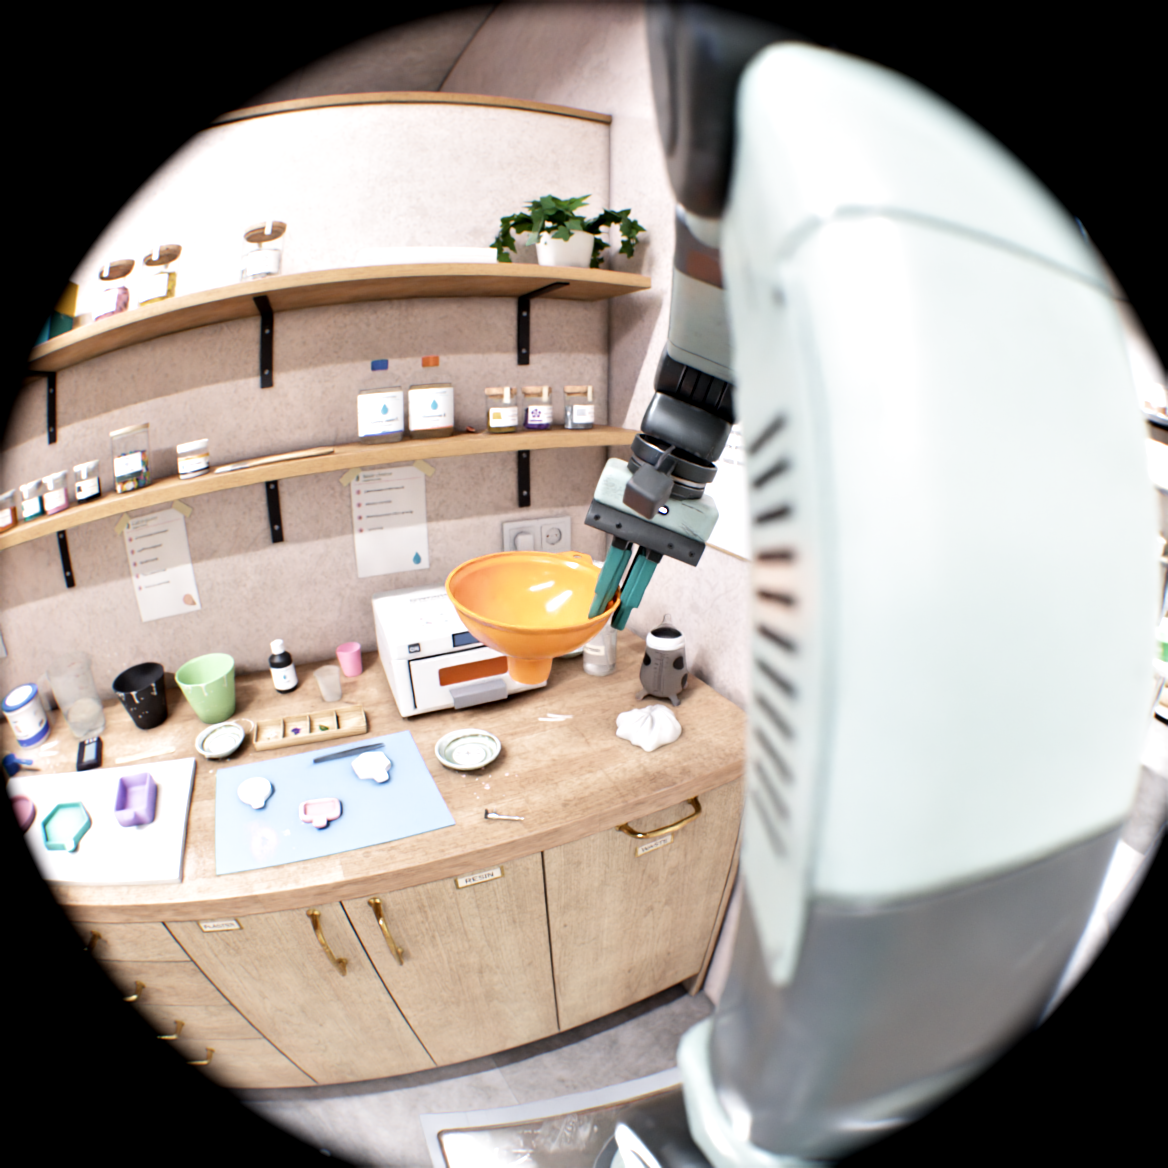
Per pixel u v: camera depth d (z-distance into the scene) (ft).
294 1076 2.265
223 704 2.720
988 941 0.195
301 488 3.148
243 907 1.661
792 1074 0.221
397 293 2.805
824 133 0.178
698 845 3.004
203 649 3.106
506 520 3.888
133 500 2.057
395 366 3.171
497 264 2.568
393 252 2.368
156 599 2.833
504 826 2.229
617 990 3.311
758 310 0.281
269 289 2.067
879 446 0.196
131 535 2.621
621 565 1.538
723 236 0.350
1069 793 0.188
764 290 0.270
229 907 1.629
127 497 2.033
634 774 2.578
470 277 2.586
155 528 2.705
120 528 2.561
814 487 0.228
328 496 3.252
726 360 1.045
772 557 0.314
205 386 2.604
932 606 0.192
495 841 2.141
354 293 2.599
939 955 0.198
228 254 2.336
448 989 2.528
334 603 3.491
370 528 3.450
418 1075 3.033
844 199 0.183
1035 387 0.178
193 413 2.622
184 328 2.317
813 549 0.236
